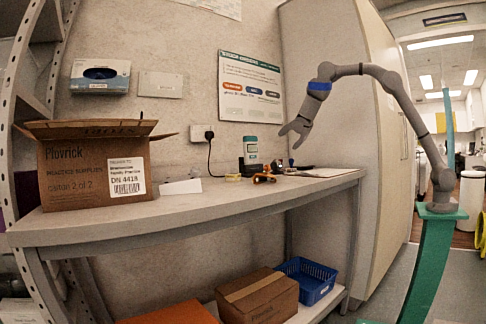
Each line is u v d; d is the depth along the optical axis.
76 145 0.309
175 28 0.806
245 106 1.069
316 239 1.165
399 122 1.179
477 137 4.042
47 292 0.172
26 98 0.260
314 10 1.037
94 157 0.338
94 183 0.337
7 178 0.186
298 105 1.221
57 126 0.235
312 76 1.121
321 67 0.630
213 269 0.947
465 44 1.684
